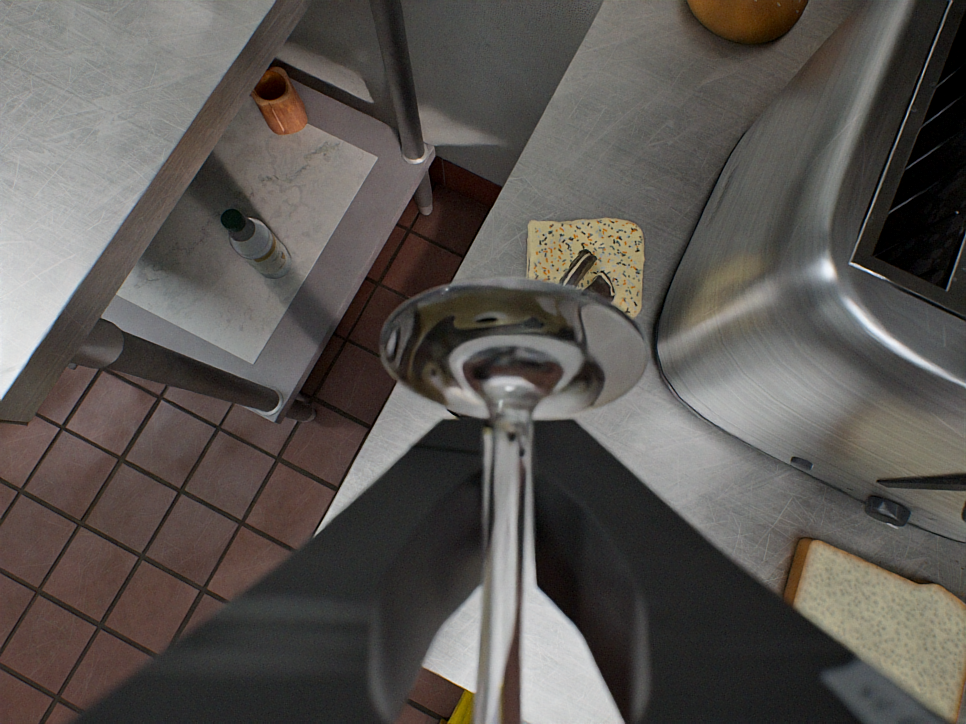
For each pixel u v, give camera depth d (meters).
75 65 0.475
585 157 0.451
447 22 0.880
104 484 1.251
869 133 0.248
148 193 0.460
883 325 0.231
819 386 0.268
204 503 1.250
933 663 0.370
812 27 0.482
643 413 0.412
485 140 1.140
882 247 0.301
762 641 0.064
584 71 0.466
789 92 0.349
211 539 1.234
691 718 0.056
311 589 0.073
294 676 0.061
